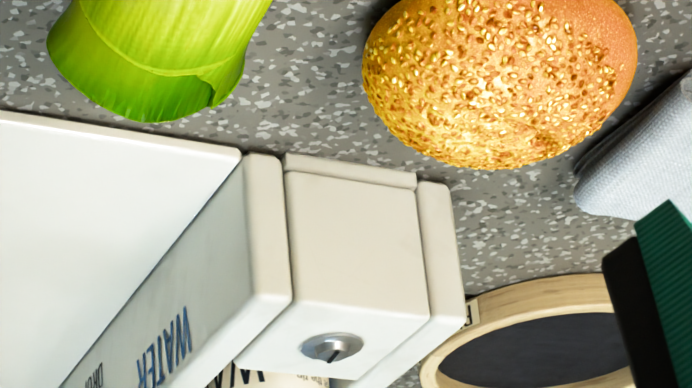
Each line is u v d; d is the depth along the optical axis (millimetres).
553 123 419
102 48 372
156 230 516
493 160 435
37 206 495
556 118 418
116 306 564
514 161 436
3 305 556
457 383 660
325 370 513
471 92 407
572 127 424
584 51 408
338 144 490
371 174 502
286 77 454
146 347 541
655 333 54
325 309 472
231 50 369
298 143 487
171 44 358
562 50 405
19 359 599
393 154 498
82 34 376
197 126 473
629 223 556
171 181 488
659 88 477
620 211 508
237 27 357
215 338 487
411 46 409
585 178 502
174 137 476
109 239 519
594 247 571
